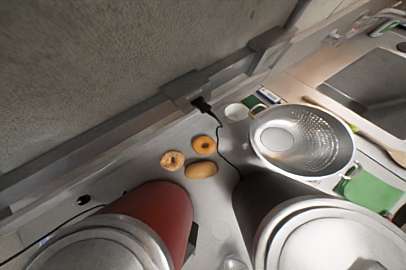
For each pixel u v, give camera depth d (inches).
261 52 8.07
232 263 12.20
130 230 6.72
